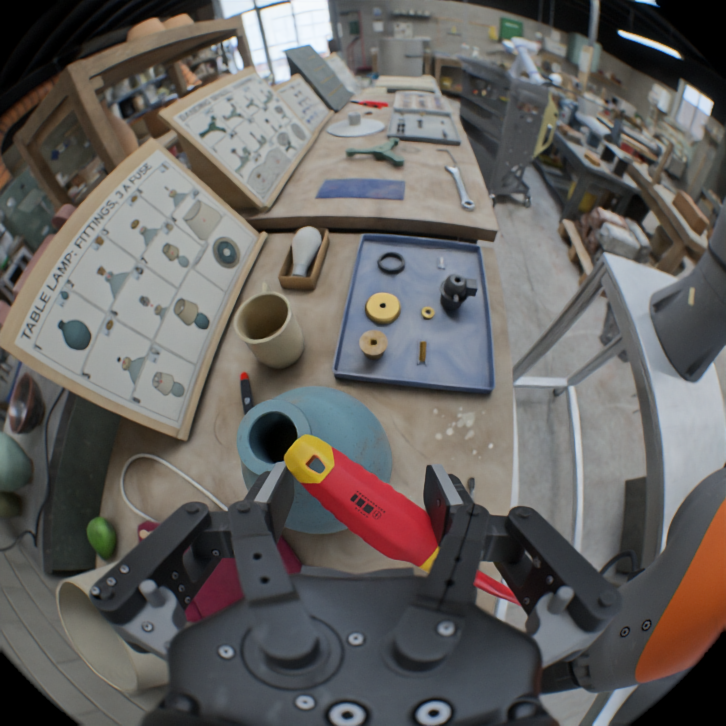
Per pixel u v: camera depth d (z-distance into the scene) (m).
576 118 1.383
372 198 0.567
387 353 0.440
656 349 0.352
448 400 0.401
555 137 1.533
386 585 0.057
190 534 0.069
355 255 0.544
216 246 0.486
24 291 0.191
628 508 0.826
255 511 0.086
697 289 0.247
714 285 0.198
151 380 0.365
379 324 0.464
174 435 0.384
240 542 0.064
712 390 0.280
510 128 1.290
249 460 0.164
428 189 0.576
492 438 0.369
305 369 0.442
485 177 1.745
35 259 0.352
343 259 0.542
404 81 1.285
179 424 0.395
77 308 0.268
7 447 0.244
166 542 0.061
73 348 0.262
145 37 0.248
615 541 0.793
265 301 0.408
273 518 0.096
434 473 0.117
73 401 0.412
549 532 0.066
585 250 1.468
